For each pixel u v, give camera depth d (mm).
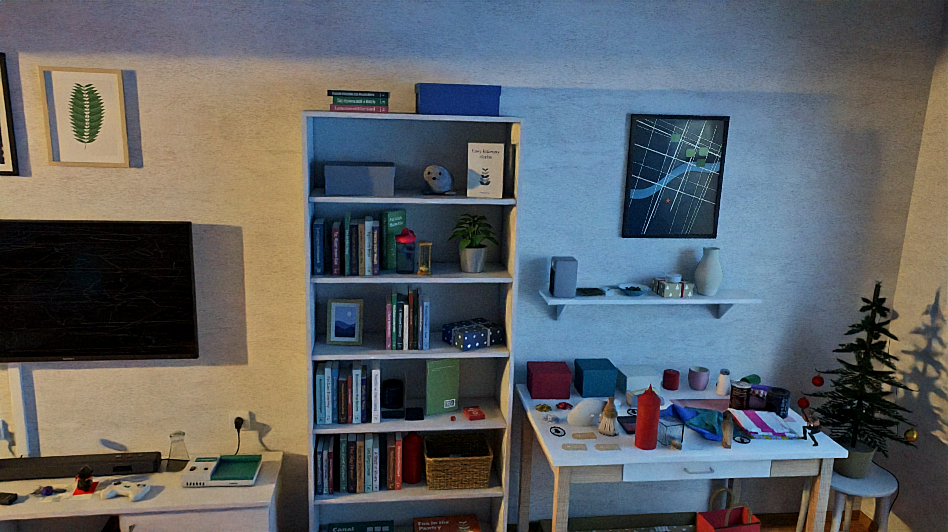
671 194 3129
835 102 3148
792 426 2892
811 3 3038
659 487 3465
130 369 3012
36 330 2868
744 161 3155
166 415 3075
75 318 2876
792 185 3208
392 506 3269
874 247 3327
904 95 3181
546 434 2746
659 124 3053
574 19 2928
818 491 2759
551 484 3387
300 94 2856
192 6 2737
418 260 3031
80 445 3056
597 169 3078
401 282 2759
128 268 2859
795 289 3324
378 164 2775
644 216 3136
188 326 2940
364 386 2883
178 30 2749
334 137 2876
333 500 2924
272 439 3160
